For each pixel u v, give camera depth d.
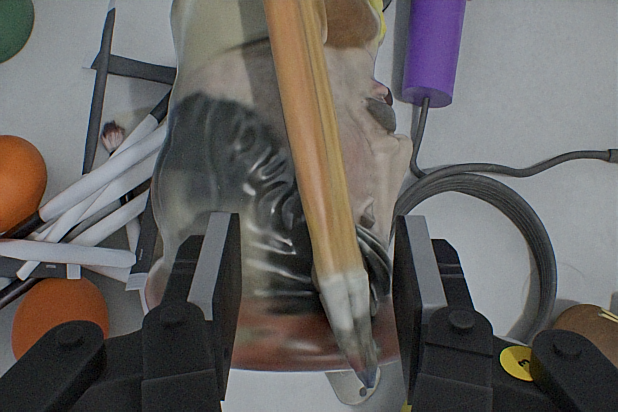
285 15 0.156
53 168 0.425
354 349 0.150
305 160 0.152
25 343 0.357
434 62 0.401
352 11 0.193
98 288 0.382
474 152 0.421
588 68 0.436
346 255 0.155
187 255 0.159
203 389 0.107
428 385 0.107
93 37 0.451
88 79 0.442
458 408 0.103
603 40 0.441
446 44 0.404
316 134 0.153
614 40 0.441
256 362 0.168
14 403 0.112
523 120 0.427
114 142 0.419
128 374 0.125
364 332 0.157
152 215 0.385
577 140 0.422
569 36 0.443
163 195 0.192
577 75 0.435
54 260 0.342
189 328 0.128
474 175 0.394
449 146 0.423
